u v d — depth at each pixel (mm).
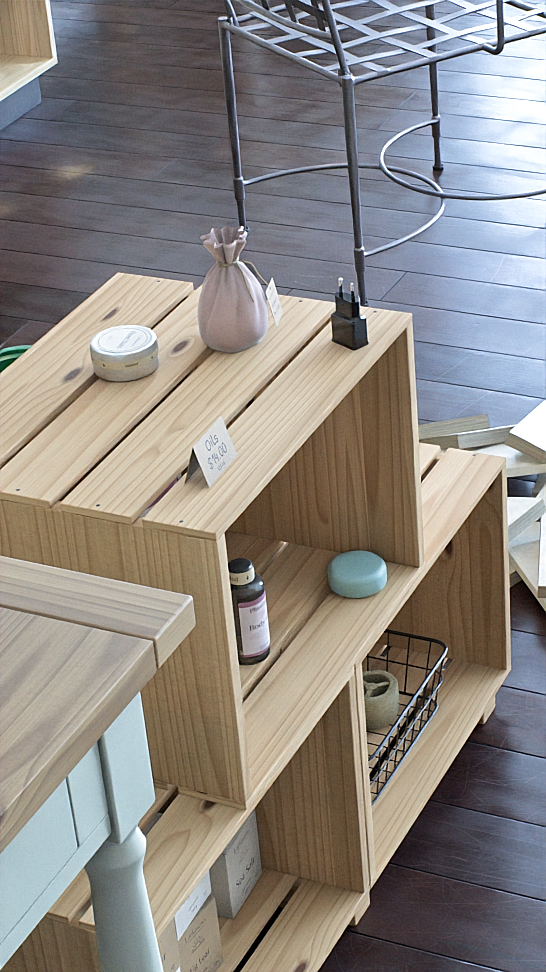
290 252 4082
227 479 2017
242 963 2445
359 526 2440
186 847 2066
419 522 2406
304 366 2197
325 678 2268
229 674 2020
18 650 1552
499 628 2767
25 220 4320
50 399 2182
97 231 4244
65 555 2036
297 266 4026
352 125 3665
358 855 2423
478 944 2439
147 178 4454
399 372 2307
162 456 2064
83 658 1536
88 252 4159
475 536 2708
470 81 4793
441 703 2749
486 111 4628
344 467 2407
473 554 2724
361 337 2217
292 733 2192
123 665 1525
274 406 2130
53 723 1473
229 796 2106
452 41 5031
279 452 2052
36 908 1516
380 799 2595
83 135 4697
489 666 2807
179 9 5400
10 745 1455
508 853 2570
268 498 2479
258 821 2467
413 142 4506
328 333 2256
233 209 4279
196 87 4897
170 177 4448
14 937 1494
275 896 2461
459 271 3952
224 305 2204
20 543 2055
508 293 3858
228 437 2044
